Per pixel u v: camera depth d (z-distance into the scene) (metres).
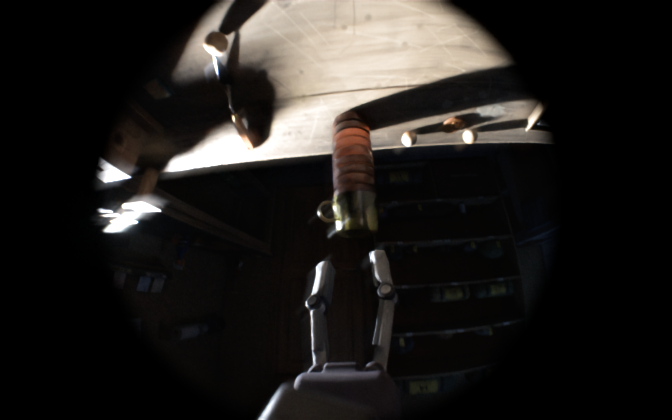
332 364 0.106
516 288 1.535
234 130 0.374
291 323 2.017
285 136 0.394
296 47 0.238
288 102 0.319
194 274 1.744
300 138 0.400
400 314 1.842
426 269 1.956
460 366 1.405
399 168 2.111
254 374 1.801
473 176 1.863
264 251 2.021
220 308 2.050
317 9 0.197
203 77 0.267
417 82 0.284
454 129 0.363
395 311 1.858
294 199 2.511
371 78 0.280
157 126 0.335
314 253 2.253
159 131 0.341
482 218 2.052
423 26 0.209
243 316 2.026
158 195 0.923
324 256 2.226
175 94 0.288
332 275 0.182
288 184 2.500
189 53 0.230
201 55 0.236
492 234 1.912
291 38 0.227
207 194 2.005
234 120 0.324
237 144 0.412
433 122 0.358
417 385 1.363
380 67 0.264
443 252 1.827
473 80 0.272
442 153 1.921
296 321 2.018
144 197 0.445
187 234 1.277
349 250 2.214
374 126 0.371
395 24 0.210
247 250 1.869
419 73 0.270
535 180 1.674
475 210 2.094
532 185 1.662
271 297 2.053
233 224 2.344
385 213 1.946
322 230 2.338
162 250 1.432
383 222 2.189
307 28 0.217
